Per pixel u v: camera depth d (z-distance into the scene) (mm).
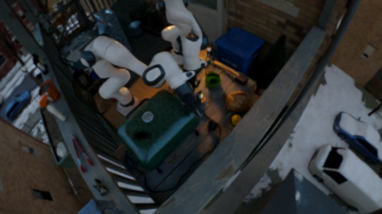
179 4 861
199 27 891
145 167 802
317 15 1184
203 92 1233
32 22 2256
